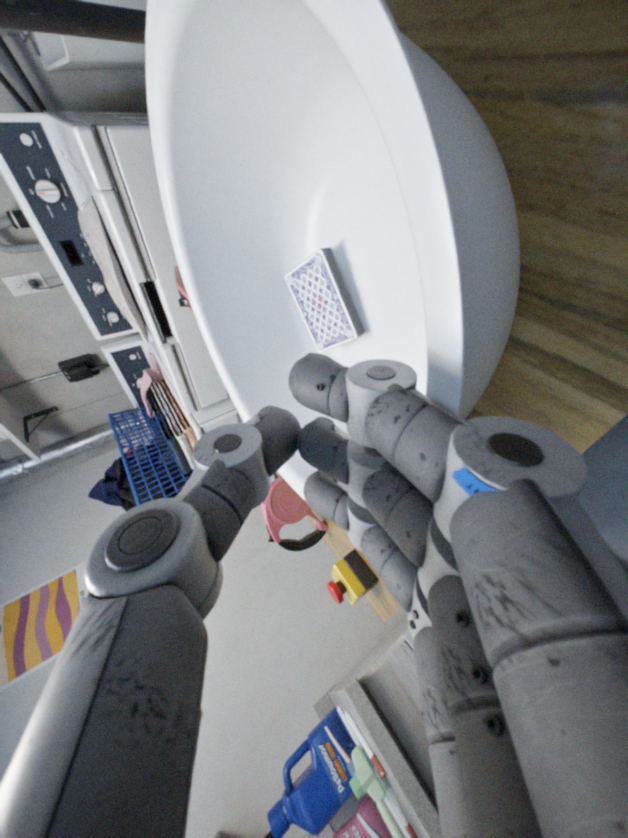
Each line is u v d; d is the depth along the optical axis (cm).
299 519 64.9
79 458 168.1
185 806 5.2
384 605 58.6
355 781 63.5
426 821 53.7
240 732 99.9
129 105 100.4
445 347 8.7
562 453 5.7
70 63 59.0
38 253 109.0
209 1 12.8
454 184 9.5
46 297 117.7
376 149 21.2
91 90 93.8
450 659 6.1
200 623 7.2
